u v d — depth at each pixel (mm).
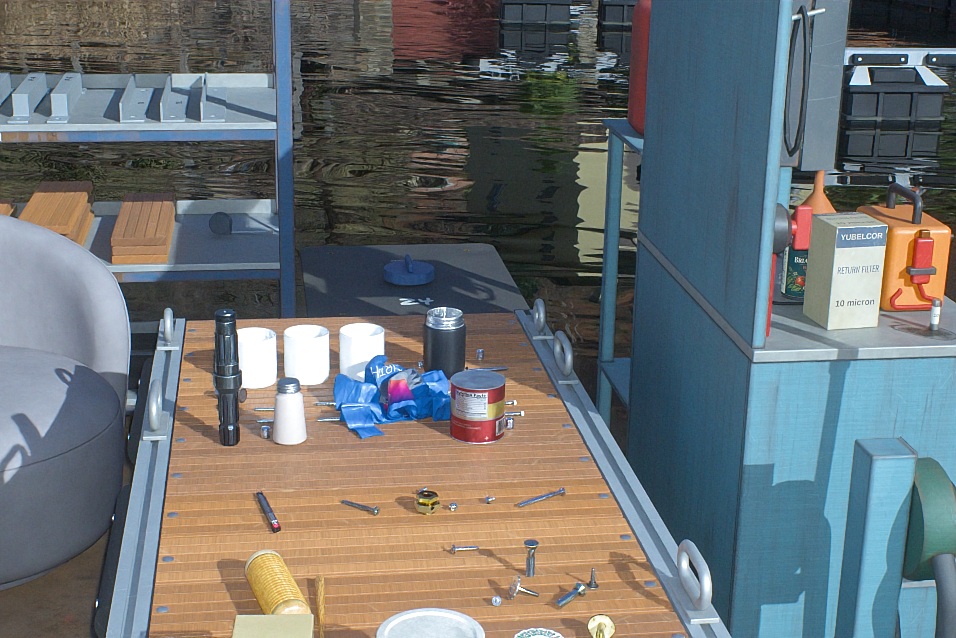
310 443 2556
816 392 2442
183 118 3855
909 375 2456
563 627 1988
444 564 2148
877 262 2483
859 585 2268
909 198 2587
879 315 2582
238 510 2303
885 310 2598
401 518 2287
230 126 3846
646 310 3051
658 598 2069
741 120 2423
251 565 2042
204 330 3108
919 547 2215
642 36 3133
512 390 2813
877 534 2244
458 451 2535
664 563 2161
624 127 3304
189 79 4319
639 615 2020
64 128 3789
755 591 2542
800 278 2637
